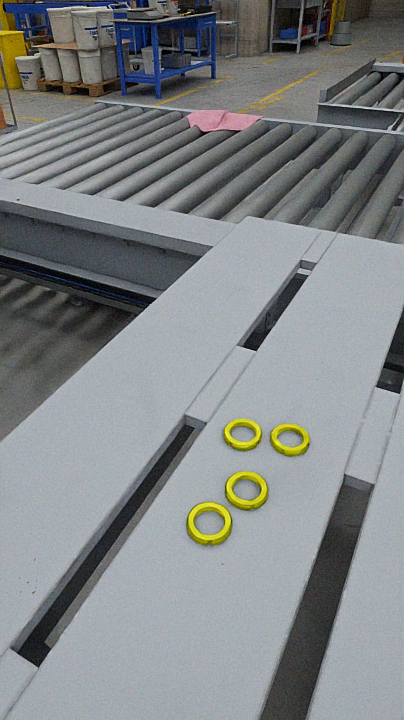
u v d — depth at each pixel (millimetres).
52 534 542
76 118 2917
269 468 610
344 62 8116
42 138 2555
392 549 523
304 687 1092
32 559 519
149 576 503
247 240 1119
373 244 1094
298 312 883
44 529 547
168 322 864
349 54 8837
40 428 668
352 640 453
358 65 7854
